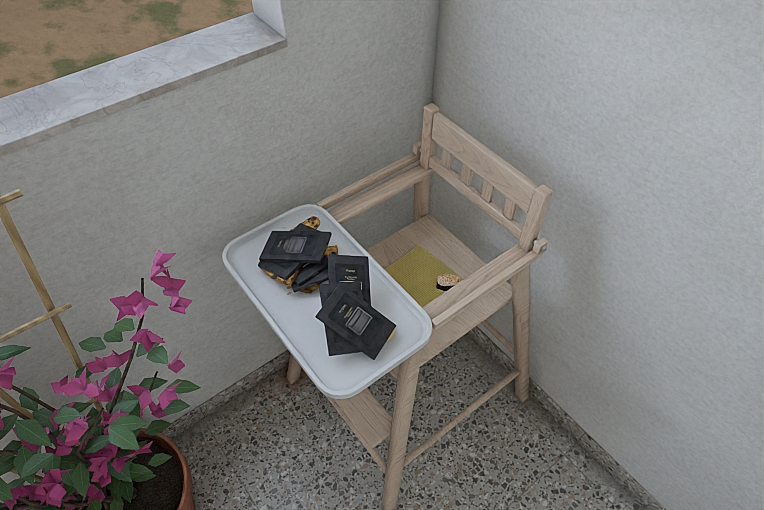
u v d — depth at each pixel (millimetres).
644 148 1017
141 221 1118
